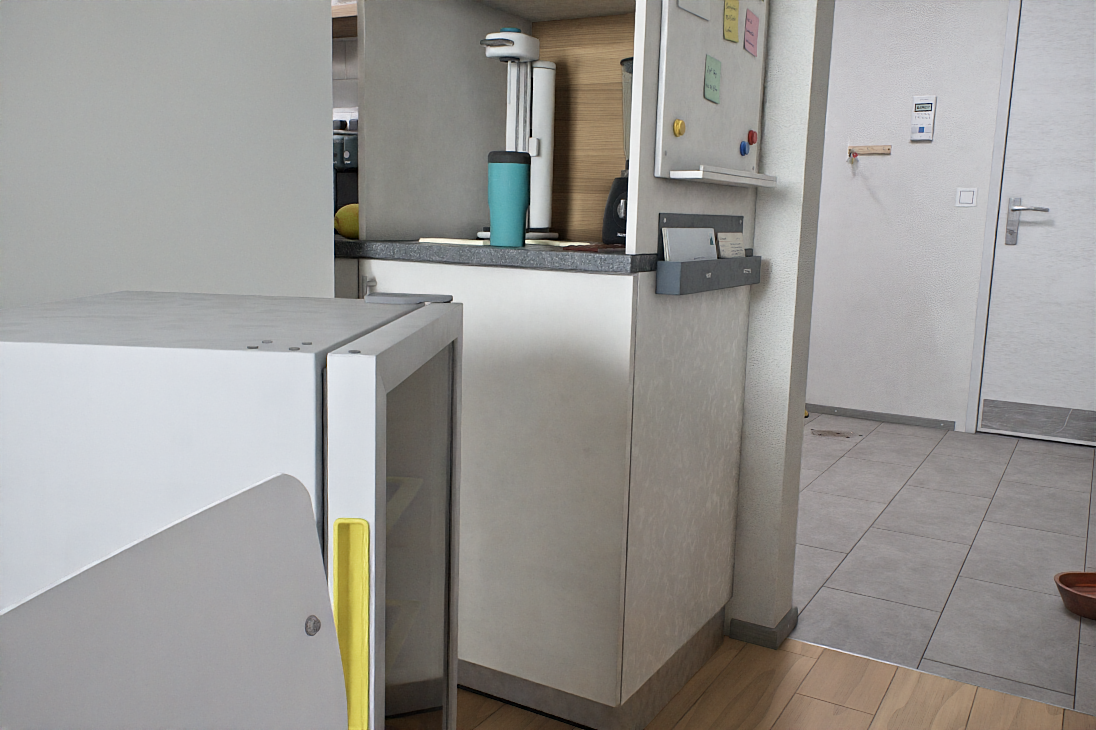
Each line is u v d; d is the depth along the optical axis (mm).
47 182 1289
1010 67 4280
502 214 1781
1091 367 4272
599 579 1691
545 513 1732
